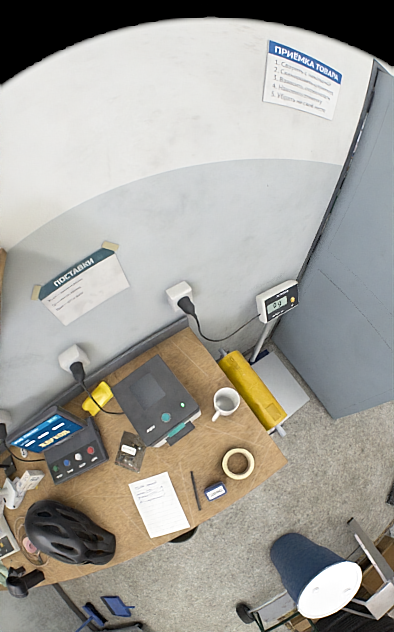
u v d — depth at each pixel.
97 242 0.370
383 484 1.405
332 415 1.597
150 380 0.630
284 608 1.031
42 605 0.653
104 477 0.659
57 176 0.195
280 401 1.581
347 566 0.670
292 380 1.638
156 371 0.640
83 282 0.430
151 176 0.304
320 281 1.022
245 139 0.295
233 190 0.432
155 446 0.639
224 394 0.743
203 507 0.636
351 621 0.607
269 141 0.314
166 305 0.707
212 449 0.705
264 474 0.676
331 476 1.464
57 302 0.421
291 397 1.591
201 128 0.239
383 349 0.872
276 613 1.014
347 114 0.217
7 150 0.085
